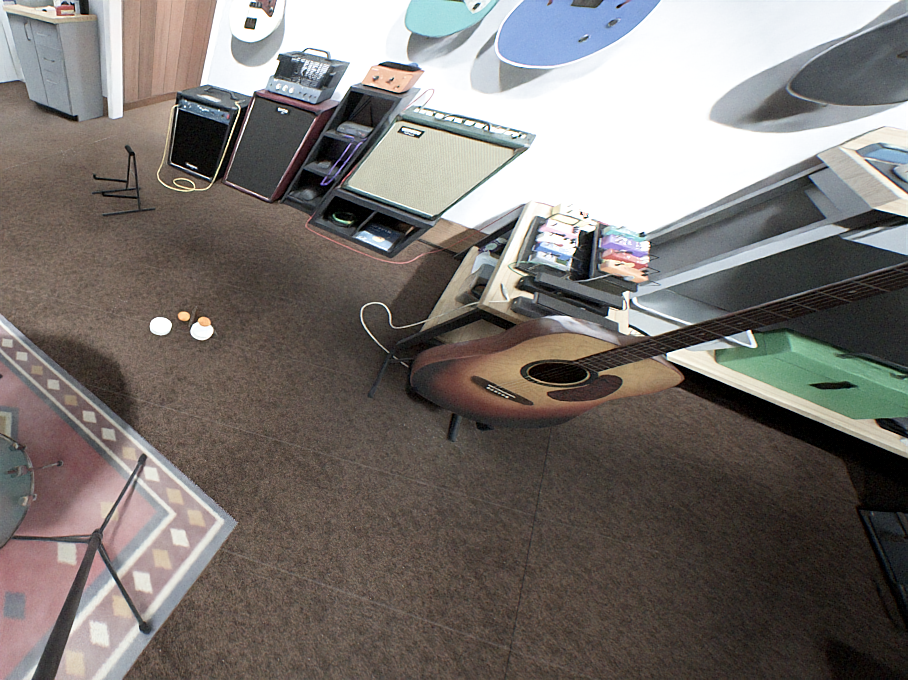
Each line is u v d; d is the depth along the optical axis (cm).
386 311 155.8
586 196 142.0
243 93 206.7
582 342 76.1
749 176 113.7
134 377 124.8
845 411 111.4
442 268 180.1
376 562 91.0
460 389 101.4
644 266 105.2
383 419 119.2
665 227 133.8
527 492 105.4
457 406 105.6
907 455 104.9
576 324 78.7
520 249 124.8
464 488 105.1
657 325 127.9
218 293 157.3
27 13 227.6
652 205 132.0
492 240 168.4
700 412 128.9
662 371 71.0
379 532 95.8
